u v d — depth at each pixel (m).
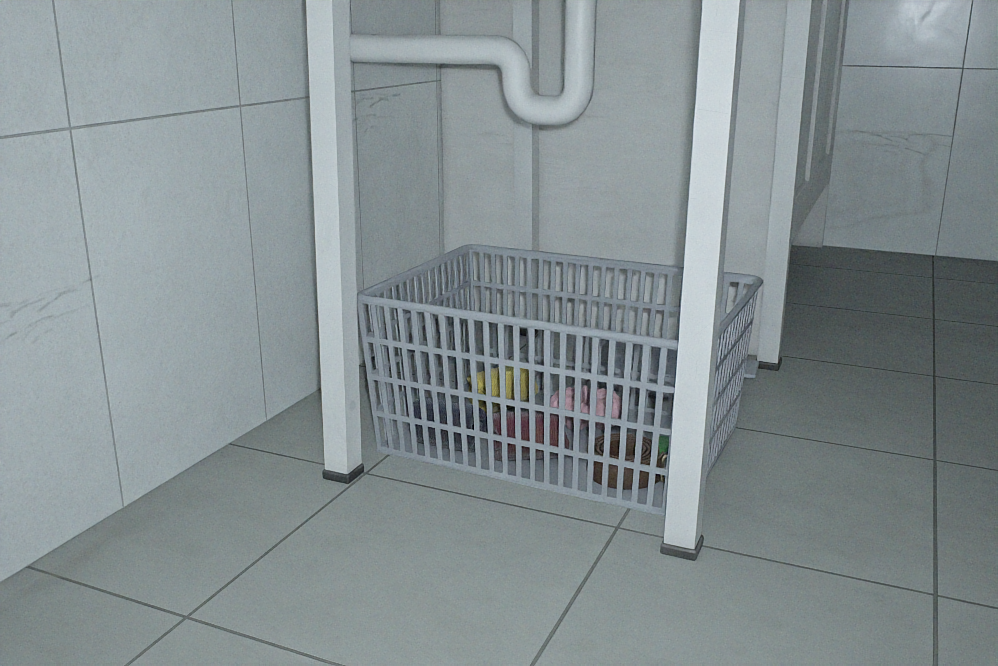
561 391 0.988
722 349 1.007
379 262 1.432
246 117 1.105
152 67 0.959
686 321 0.846
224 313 1.114
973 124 1.958
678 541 0.905
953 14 1.915
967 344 1.500
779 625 0.806
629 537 0.944
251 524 0.969
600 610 0.828
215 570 0.888
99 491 0.967
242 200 1.118
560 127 1.474
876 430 1.188
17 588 0.859
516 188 1.465
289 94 1.174
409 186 1.488
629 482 1.025
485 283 1.300
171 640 0.787
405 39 1.175
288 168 1.192
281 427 1.200
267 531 0.956
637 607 0.832
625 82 1.412
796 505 1.005
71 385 0.916
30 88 0.830
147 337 1.002
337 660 0.763
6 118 0.812
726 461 1.106
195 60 1.015
